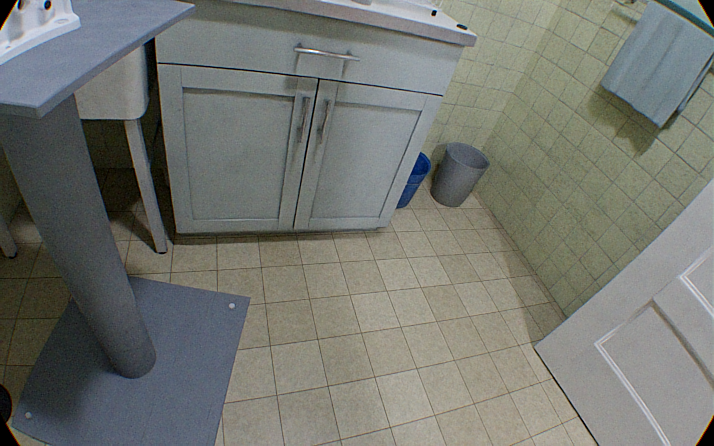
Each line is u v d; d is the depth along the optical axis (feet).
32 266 3.303
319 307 3.922
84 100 2.414
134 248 3.835
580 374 3.636
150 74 2.859
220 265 3.986
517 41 4.958
